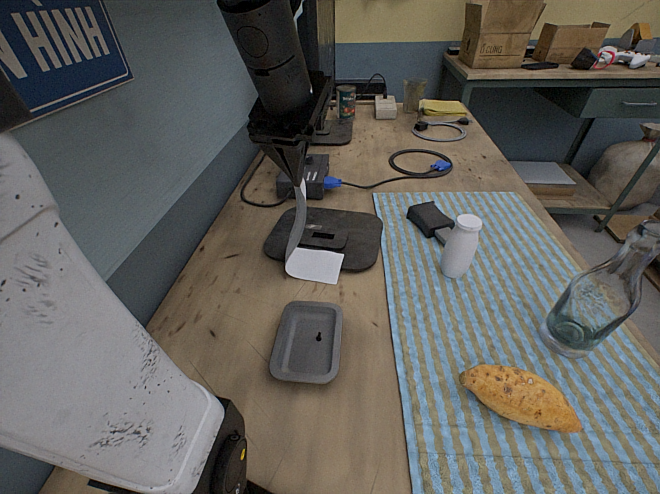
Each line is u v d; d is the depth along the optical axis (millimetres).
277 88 297
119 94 386
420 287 485
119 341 125
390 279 499
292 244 503
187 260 560
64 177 319
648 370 374
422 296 471
